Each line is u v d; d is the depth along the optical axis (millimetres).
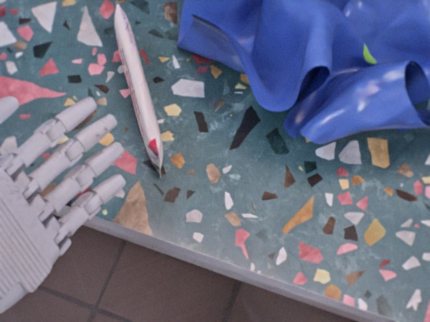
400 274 657
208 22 633
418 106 721
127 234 684
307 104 694
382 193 686
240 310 1386
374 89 630
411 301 648
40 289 1392
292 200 681
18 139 698
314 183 688
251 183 687
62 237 589
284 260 659
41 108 711
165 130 705
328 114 636
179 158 694
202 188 684
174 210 675
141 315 1377
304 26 631
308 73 705
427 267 660
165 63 733
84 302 1385
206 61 735
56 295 1389
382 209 680
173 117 710
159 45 740
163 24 750
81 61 732
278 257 660
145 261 1416
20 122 705
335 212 678
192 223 671
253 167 693
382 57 724
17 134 700
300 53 646
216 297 1393
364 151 702
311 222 673
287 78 665
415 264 661
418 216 678
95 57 734
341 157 699
